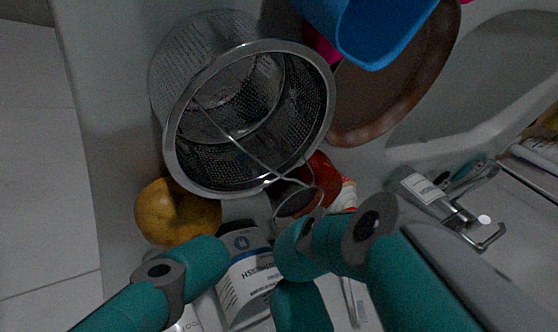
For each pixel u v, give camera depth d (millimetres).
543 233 784
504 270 637
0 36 764
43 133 565
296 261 116
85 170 524
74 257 411
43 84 673
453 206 611
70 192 484
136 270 120
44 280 384
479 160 569
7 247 404
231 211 385
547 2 425
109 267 338
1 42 747
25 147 530
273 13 232
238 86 258
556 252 737
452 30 324
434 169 677
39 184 482
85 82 202
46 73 706
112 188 268
